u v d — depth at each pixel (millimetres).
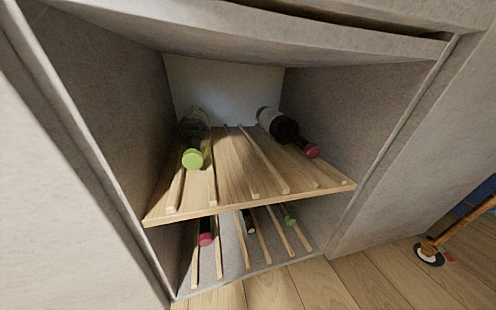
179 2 102
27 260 147
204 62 431
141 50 257
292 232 451
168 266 275
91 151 131
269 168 295
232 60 378
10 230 129
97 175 142
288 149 408
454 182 353
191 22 108
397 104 224
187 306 426
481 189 610
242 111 532
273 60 285
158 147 278
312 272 519
